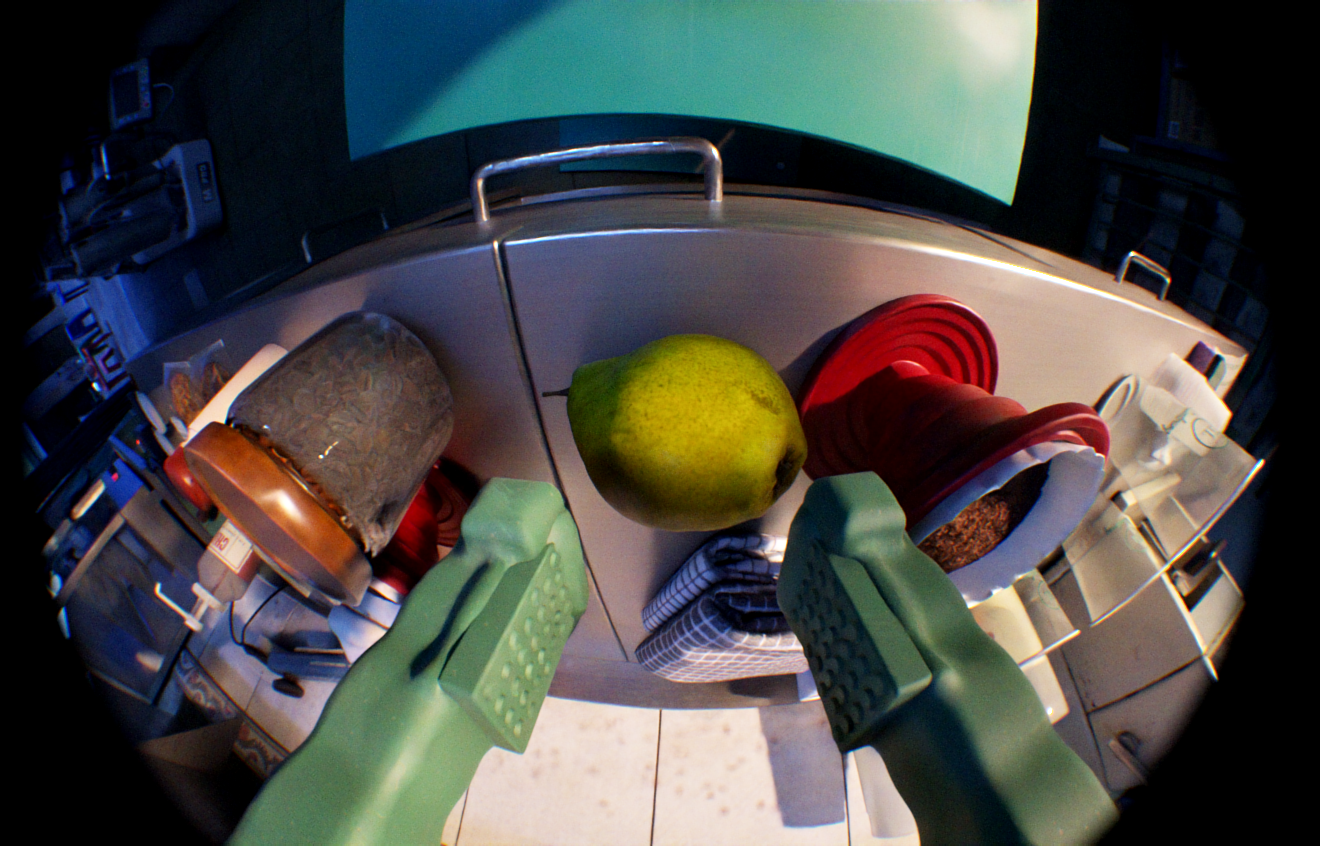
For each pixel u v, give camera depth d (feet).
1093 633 0.593
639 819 0.823
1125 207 1.405
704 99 0.533
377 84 0.480
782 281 0.420
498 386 0.542
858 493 0.169
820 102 0.506
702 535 0.730
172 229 1.994
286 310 0.473
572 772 0.997
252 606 1.314
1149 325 0.317
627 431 0.308
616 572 0.854
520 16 0.430
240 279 3.241
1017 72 0.338
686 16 0.433
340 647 1.303
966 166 0.510
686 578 0.680
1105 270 1.891
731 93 0.520
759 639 0.527
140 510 0.789
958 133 0.473
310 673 0.905
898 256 0.380
